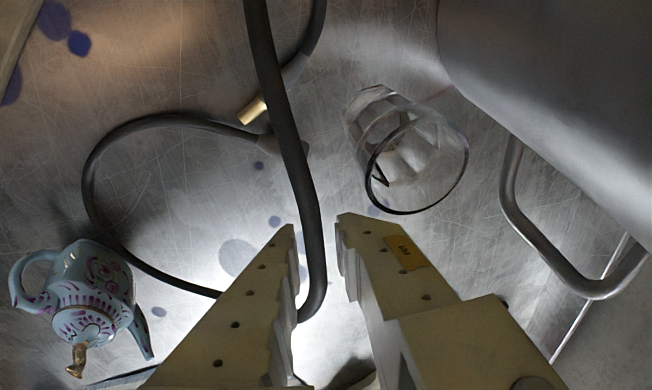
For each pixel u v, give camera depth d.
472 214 0.279
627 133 0.090
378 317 0.072
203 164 0.191
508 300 0.395
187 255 0.224
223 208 0.211
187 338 0.066
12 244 0.181
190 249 0.222
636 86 0.084
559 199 0.307
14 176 0.160
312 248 0.097
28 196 0.169
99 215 0.189
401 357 0.055
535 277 0.383
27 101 0.143
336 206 0.234
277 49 0.167
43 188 0.170
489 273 0.342
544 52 0.115
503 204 0.208
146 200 0.193
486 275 0.343
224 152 0.191
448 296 0.070
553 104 0.118
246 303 0.076
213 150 0.188
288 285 0.086
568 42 0.104
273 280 0.083
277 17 0.158
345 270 0.098
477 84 0.166
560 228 0.338
